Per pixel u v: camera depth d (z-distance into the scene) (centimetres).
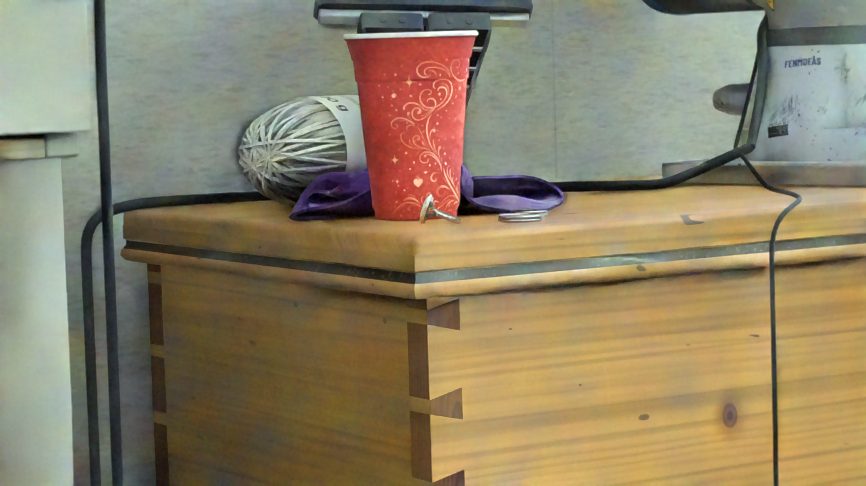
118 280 158.3
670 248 131.0
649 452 133.2
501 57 174.4
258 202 156.8
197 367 149.0
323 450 135.4
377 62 132.6
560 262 127.1
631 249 129.5
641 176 175.5
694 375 134.7
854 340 141.3
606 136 180.0
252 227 137.3
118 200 158.0
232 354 144.6
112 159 157.6
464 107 135.1
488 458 127.2
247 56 162.8
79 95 107.6
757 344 137.2
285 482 139.7
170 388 152.6
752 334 136.9
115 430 113.1
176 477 152.8
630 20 180.7
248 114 163.0
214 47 161.3
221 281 145.2
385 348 128.5
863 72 158.8
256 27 163.0
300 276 132.2
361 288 126.6
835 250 137.5
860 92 158.7
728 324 135.9
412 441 126.7
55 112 107.0
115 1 157.1
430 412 124.9
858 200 139.8
